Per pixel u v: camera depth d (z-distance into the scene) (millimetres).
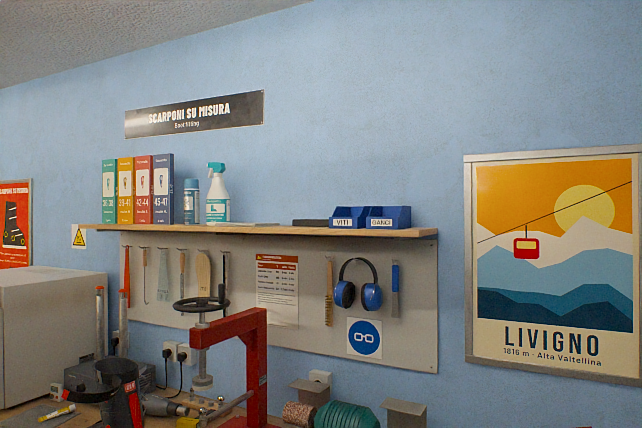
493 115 1370
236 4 1712
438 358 1452
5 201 2794
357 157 1597
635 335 1184
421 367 1466
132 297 2176
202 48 1968
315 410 1425
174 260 2032
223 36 1908
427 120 1472
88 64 2378
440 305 1450
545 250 1293
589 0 1242
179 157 2036
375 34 1563
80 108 2412
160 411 1725
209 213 1747
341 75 1628
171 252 2042
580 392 1253
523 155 1316
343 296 1499
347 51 1617
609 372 1213
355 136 1601
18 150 2729
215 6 1728
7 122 2797
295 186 1726
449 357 1435
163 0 1674
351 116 1608
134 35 2004
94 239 2348
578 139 1257
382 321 1534
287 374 1744
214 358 1931
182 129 2021
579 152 1245
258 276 1793
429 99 1468
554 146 1287
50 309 1953
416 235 1246
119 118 2248
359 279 1577
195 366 1987
